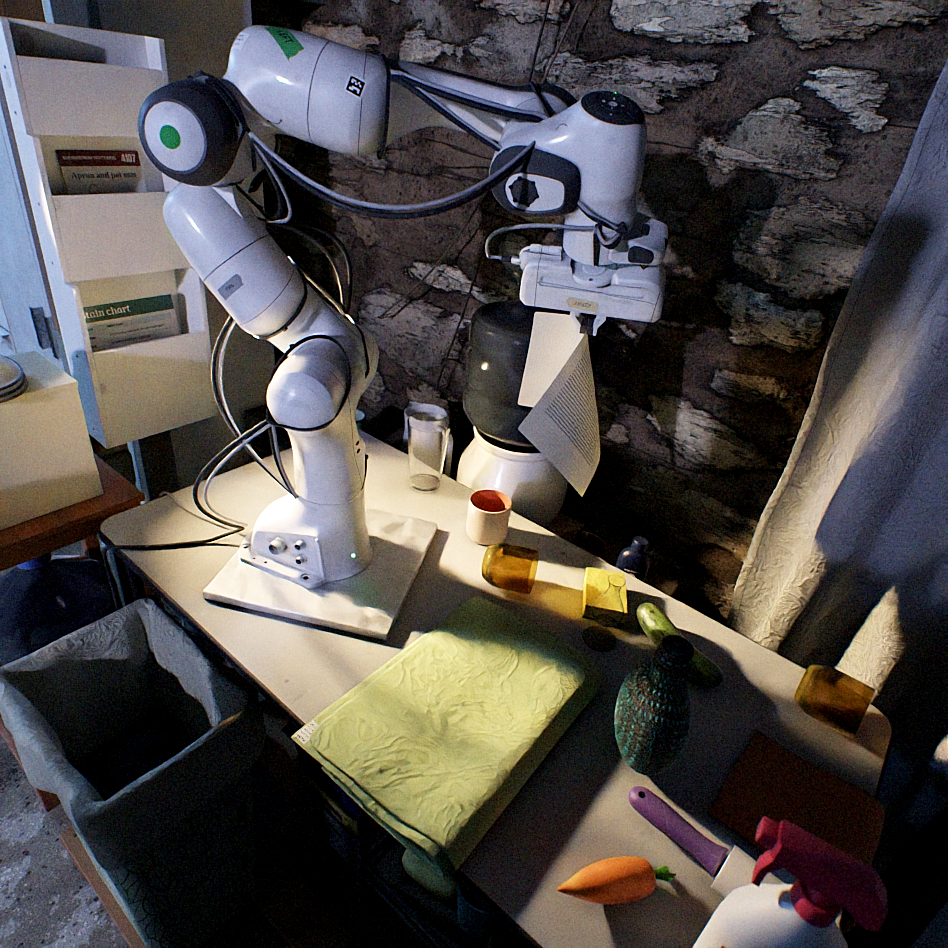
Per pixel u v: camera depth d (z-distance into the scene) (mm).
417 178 1584
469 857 704
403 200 1631
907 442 976
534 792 777
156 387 1437
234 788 1051
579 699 867
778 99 1044
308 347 866
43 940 1222
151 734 1178
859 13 937
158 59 1214
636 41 1152
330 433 870
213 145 698
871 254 960
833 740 891
